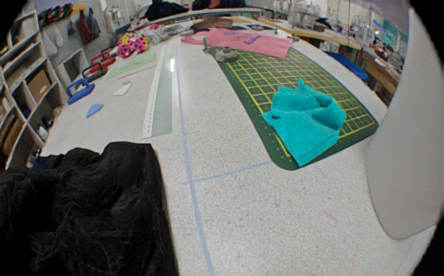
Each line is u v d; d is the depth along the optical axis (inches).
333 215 5.12
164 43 21.98
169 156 7.83
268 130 8.32
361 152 6.89
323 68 13.55
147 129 9.06
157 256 4.01
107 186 5.09
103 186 4.95
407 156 2.61
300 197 5.97
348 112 8.98
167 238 4.93
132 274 2.88
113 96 12.50
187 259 4.73
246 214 5.82
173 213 5.99
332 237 4.49
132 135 8.97
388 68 29.50
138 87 12.76
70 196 3.39
